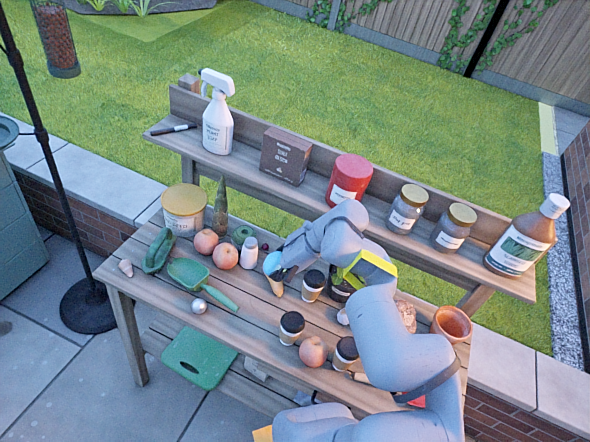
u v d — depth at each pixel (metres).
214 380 1.512
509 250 0.925
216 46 4.289
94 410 1.656
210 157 1.094
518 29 4.463
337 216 0.809
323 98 3.961
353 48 4.962
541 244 0.883
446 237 0.962
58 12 0.867
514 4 4.336
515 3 4.337
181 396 1.752
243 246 1.219
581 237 2.924
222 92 0.991
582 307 2.557
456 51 4.838
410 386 0.581
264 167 1.077
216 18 4.817
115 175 1.946
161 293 1.155
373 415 0.593
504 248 0.931
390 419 0.578
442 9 4.628
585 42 4.313
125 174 1.963
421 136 3.780
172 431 1.653
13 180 1.670
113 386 1.731
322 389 1.048
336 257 0.766
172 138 1.121
